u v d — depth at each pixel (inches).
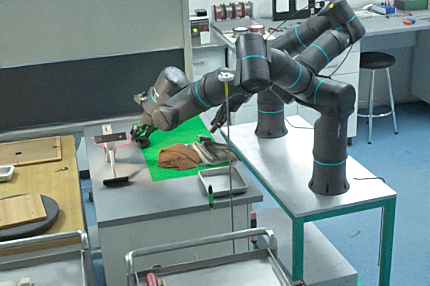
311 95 88.31
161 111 85.61
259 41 78.56
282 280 66.48
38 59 102.82
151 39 106.09
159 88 90.22
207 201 80.91
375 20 175.19
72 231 74.28
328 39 95.16
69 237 74.20
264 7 184.81
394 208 92.74
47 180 91.69
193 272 68.67
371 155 172.68
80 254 74.11
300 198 91.82
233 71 78.98
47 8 100.07
